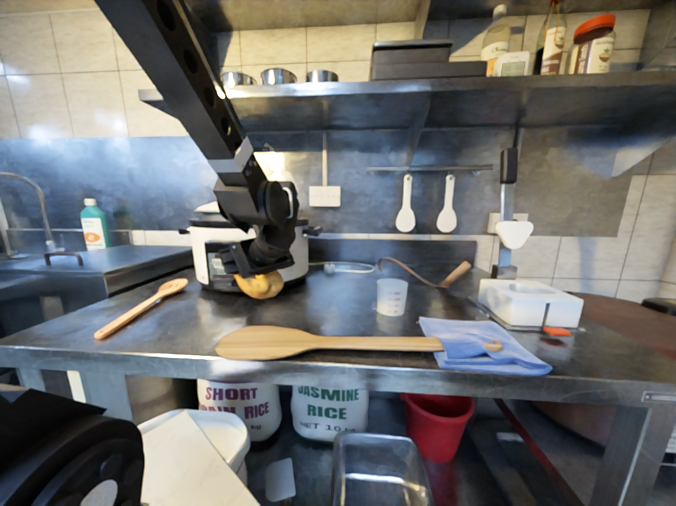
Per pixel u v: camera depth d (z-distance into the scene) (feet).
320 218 3.299
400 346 1.234
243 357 1.165
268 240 1.243
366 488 2.516
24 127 3.369
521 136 2.849
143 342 1.348
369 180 3.145
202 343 1.341
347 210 3.247
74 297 2.086
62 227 3.639
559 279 3.213
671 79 1.882
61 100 3.251
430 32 2.759
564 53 2.699
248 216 1.069
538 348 1.308
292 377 1.196
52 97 3.253
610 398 1.085
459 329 1.445
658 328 1.906
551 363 1.182
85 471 0.350
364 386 1.174
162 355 1.237
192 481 0.842
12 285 2.112
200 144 0.794
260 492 2.482
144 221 3.514
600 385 1.076
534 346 1.327
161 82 0.629
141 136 3.265
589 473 1.882
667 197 2.911
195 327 1.518
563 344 1.348
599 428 2.014
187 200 3.397
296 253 2.219
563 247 3.125
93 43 3.071
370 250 3.290
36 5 3.039
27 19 3.075
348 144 3.075
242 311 1.755
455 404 3.076
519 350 1.207
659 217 2.963
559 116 2.571
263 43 2.917
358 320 1.623
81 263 2.190
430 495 2.040
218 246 1.886
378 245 3.267
